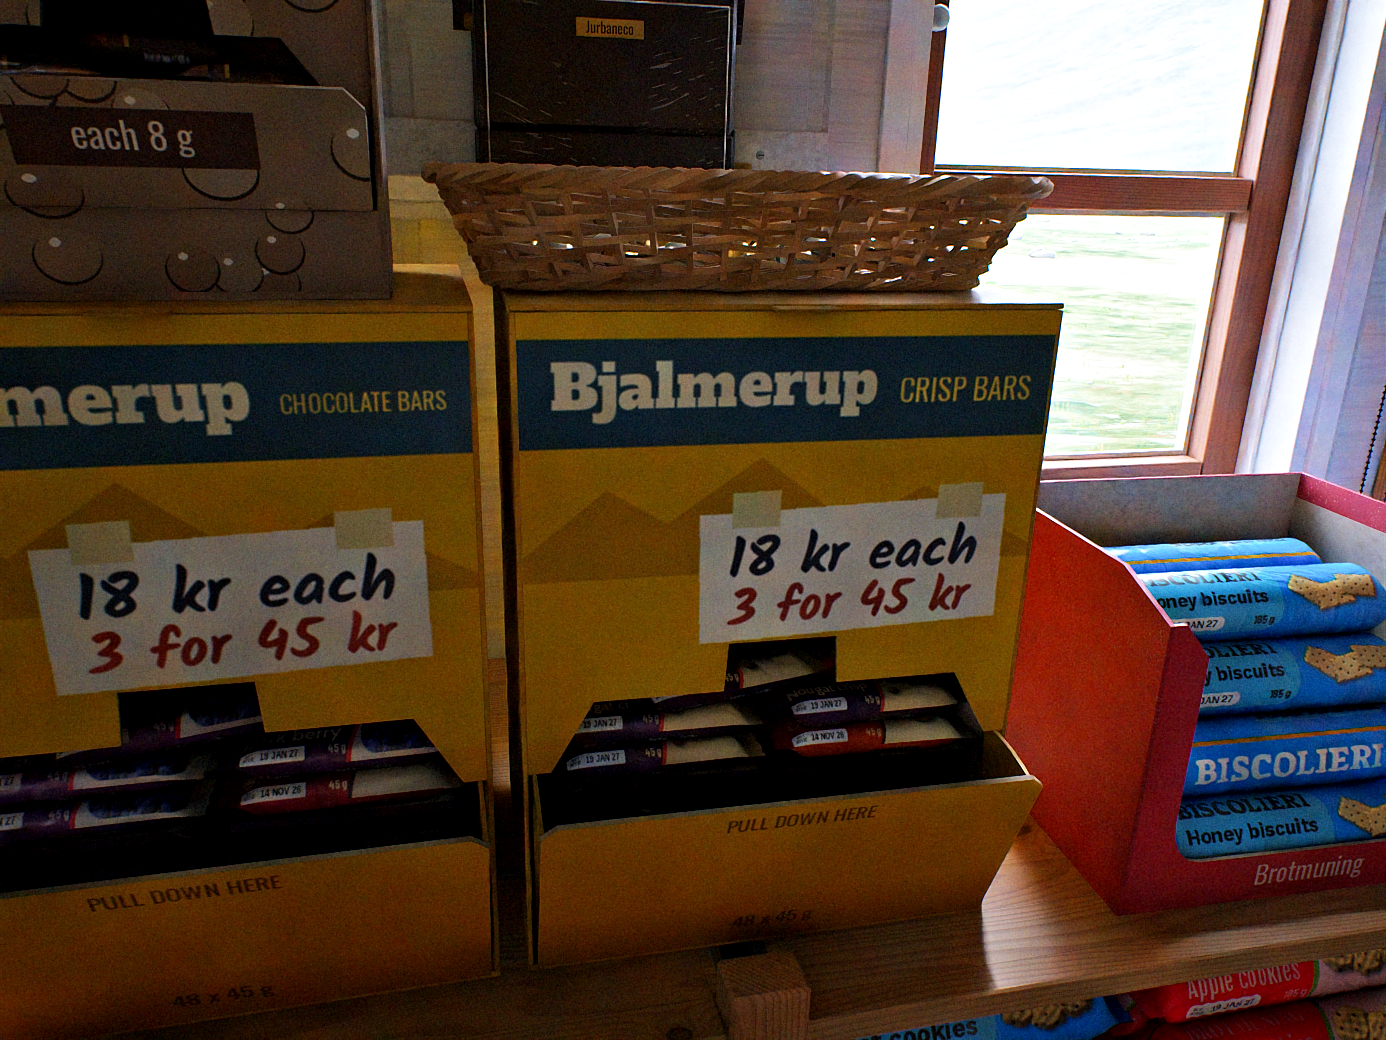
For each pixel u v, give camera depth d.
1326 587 0.716
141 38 0.445
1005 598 0.581
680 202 0.494
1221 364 1.134
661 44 0.742
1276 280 1.105
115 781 0.517
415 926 0.532
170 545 0.471
